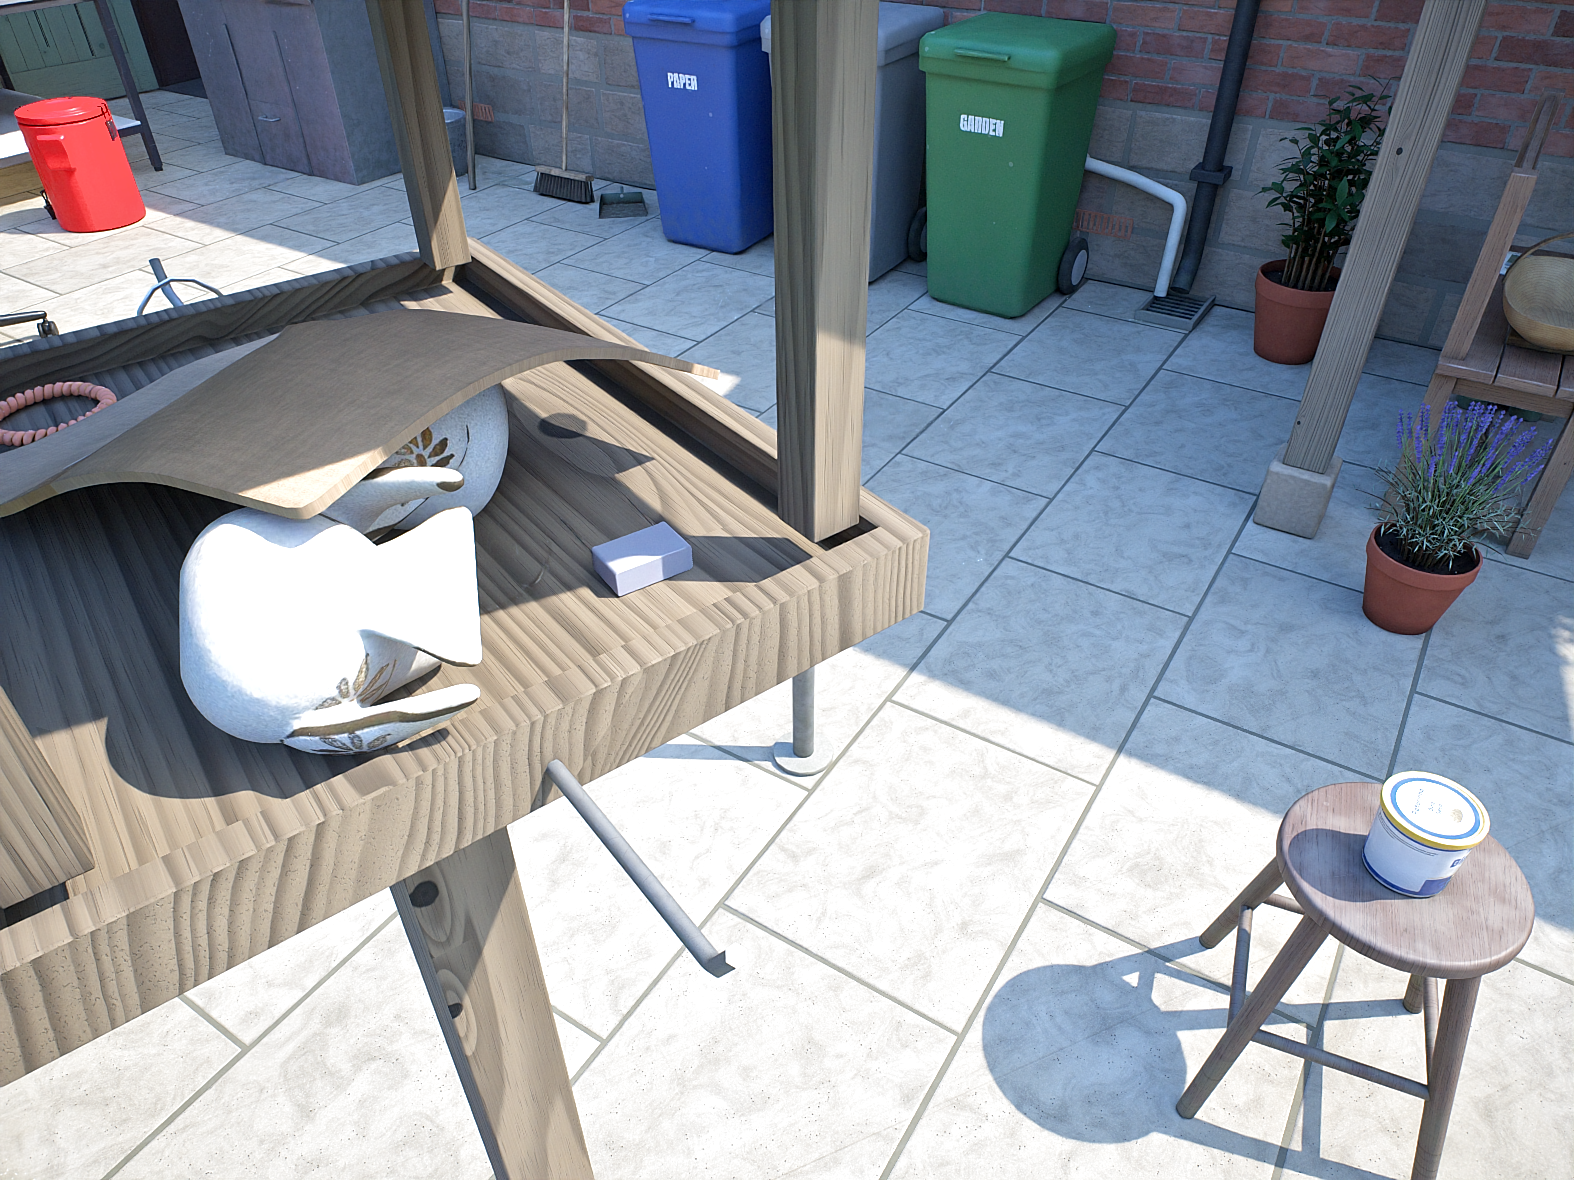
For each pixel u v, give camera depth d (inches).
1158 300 153.07
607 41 184.95
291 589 11.66
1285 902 64.53
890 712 88.50
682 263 167.38
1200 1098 60.84
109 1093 64.02
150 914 10.94
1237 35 130.91
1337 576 102.25
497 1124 28.51
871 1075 64.24
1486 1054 64.78
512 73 199.90
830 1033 66.38
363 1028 67.07
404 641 12.08
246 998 68.77
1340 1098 62.81
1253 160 140.47
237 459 12.40
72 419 20.35
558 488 18.21
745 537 17.00
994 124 133.88
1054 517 110.75
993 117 133.45
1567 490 113.46
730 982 69.22
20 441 19.41
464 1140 61.53
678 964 70.31
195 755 13.41
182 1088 64.21
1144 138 146.17
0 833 10.36
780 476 15.59
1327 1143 60.80
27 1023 10.69
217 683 11.71
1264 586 101.19
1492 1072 63.89
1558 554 104.55
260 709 11.90
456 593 12.31
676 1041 66.10
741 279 162.04
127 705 14.14
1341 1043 65.46
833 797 81.38
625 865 12.18
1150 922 72.36
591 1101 63.22
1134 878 75.21
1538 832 77.98
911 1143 61.14
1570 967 69.36
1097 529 108.93
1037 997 68.16
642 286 160.41
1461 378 99.31
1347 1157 60.18
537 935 72.16
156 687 14.41
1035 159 133.46
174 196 196.64
